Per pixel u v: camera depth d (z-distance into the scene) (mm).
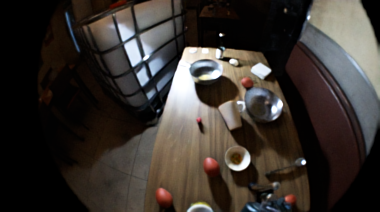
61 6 788
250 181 363
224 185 357
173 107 598
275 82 755
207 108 603
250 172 390
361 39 272
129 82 829
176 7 992
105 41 546
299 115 873
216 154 446
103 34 517
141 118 1191
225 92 681
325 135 526
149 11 751
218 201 312
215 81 682
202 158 432
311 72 736
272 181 353
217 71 760
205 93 671
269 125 538
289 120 553
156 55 1009
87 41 584
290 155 422
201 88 696
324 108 581
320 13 607
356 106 349
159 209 268
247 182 361
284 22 4125
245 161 413
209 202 309
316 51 742
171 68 1299
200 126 533
